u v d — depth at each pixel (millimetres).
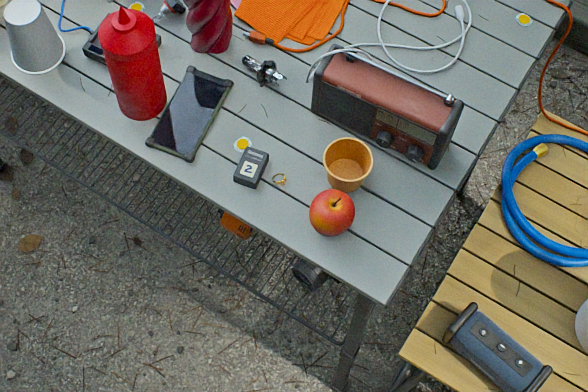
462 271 1522
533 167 1621
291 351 1917
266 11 1443
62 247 2030
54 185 2107
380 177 1317
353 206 1238
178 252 2026
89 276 1996
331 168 1316
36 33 1334
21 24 1317
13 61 1408
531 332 1470
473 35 1445
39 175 2119
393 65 1416
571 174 1614
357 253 1258
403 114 1242
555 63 2287
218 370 1895
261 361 1905
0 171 2112
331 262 1251
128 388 1875
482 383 1428
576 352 1454
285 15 1441
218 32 1372
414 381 1615
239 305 1963
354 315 1425
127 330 1936
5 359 1903
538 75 2269
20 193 2096
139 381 1882
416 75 1406
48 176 2118
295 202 1296
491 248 1542
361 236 1272
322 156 1334
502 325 1475
